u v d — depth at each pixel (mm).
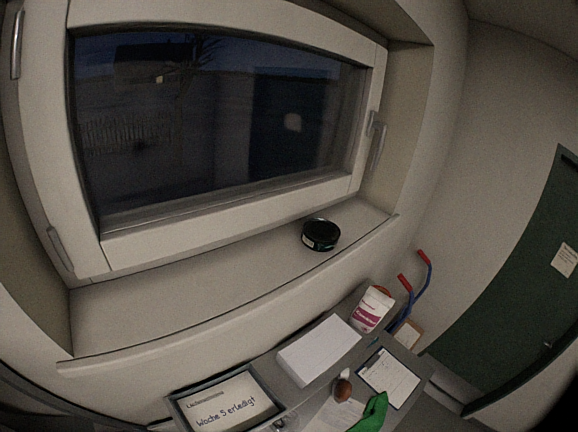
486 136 719
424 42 389
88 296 275
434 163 756
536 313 441
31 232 197
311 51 398
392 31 399
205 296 333
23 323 114
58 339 159
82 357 180
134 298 300
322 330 539
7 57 107
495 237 723
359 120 528
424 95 451
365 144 561
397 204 596
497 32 481
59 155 191
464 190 870
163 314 287
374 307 540
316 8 326
